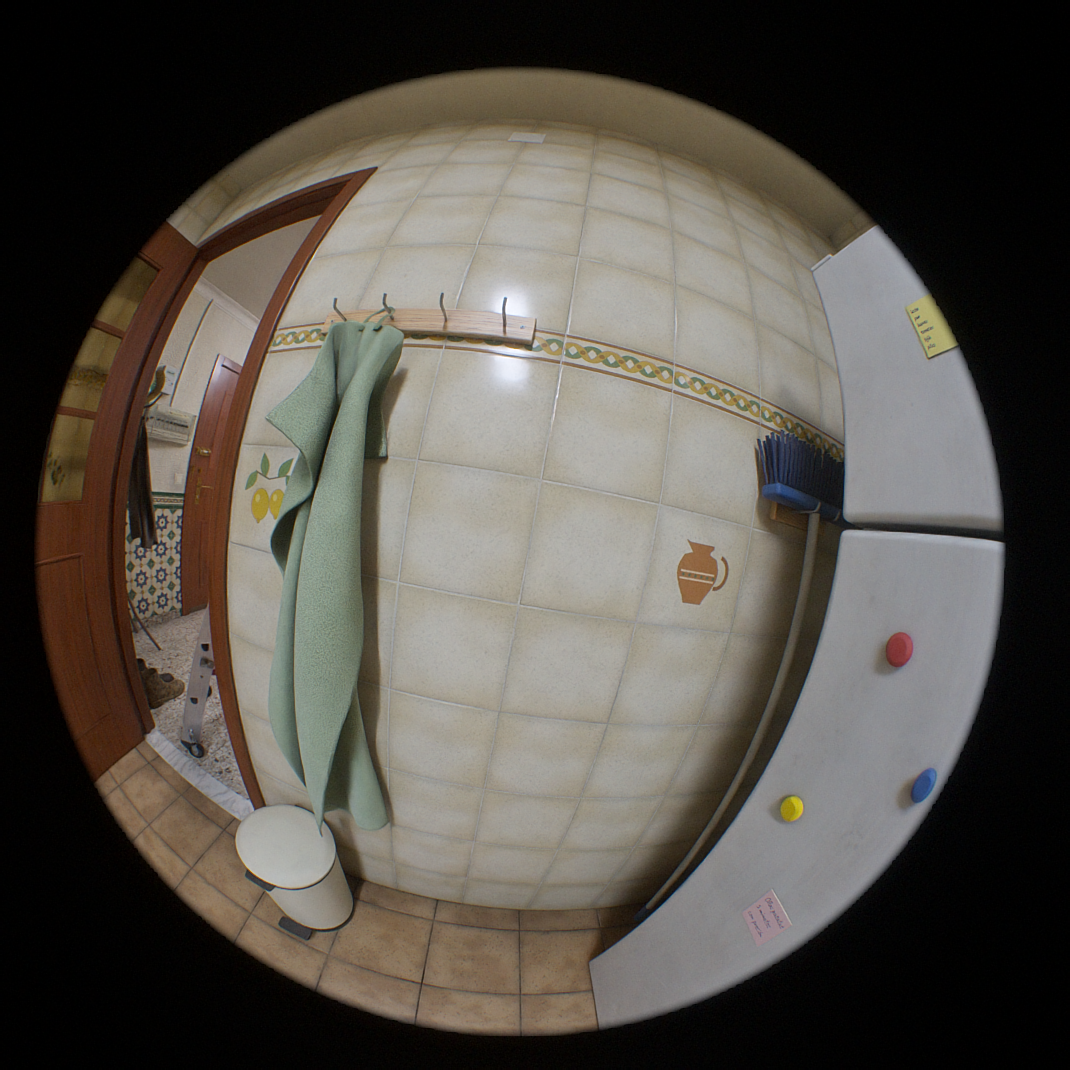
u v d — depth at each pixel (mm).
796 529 477
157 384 884
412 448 465
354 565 389
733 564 482
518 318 431
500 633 488
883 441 181
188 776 561
